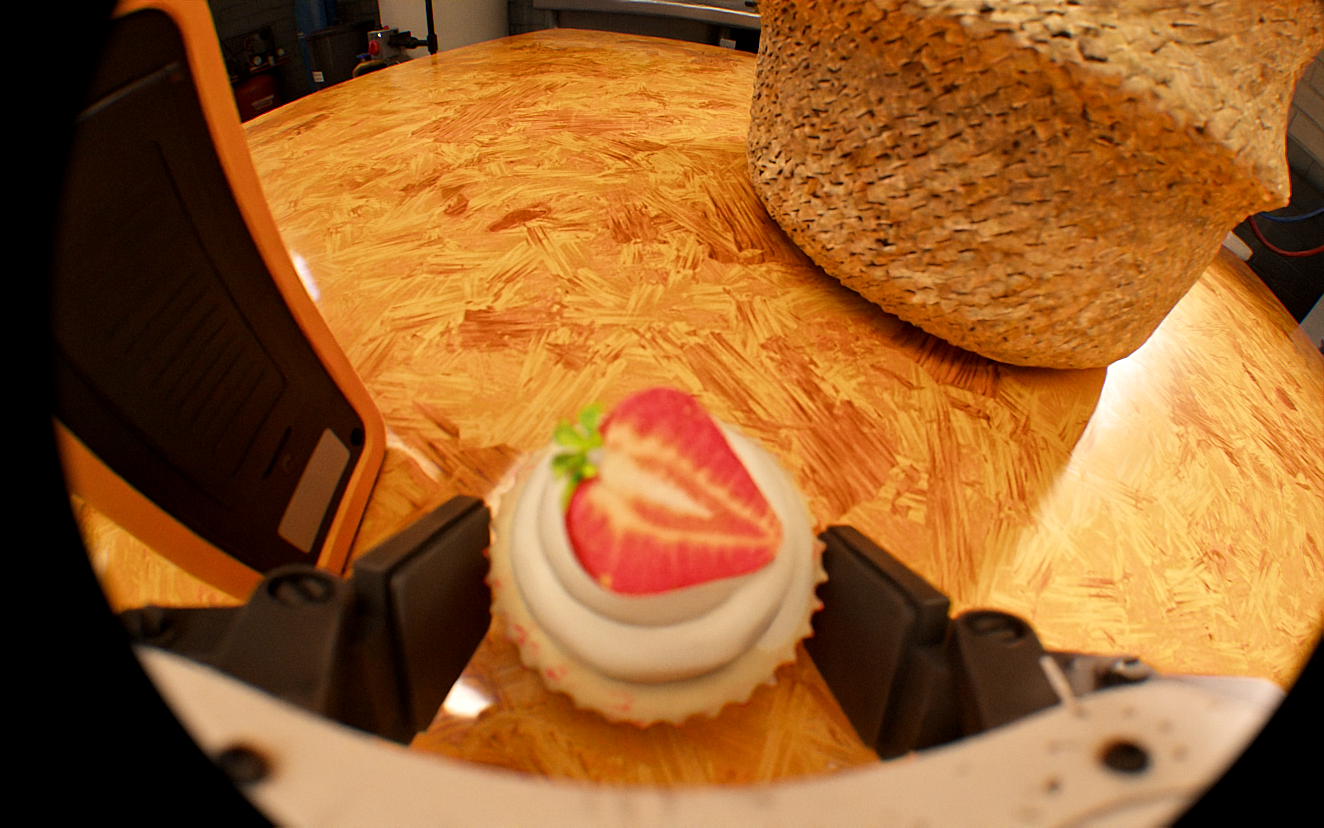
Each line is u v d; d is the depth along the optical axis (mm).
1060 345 147
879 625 57
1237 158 72
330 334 88
